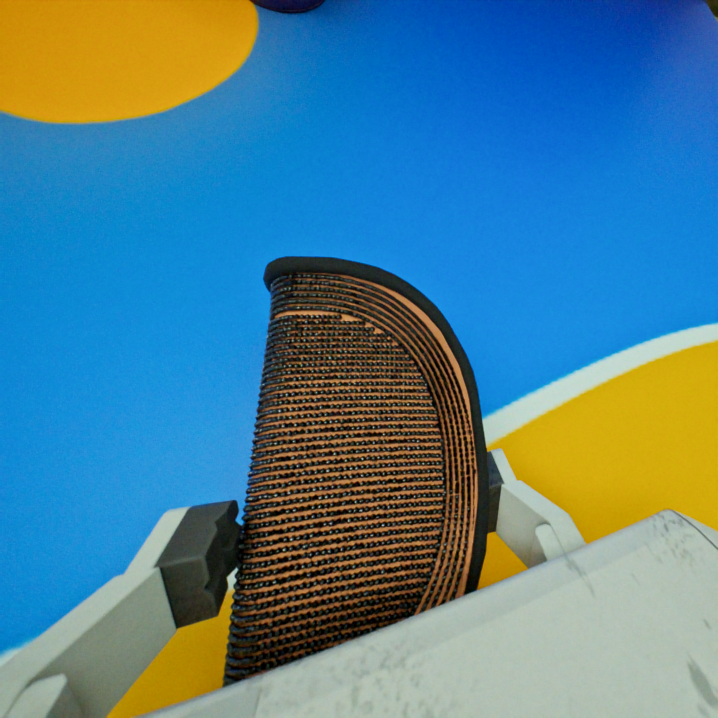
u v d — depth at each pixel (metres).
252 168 0.143
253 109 0.154
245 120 0.151
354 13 0.204
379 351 0.100
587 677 0.050
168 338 0.110
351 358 0.097
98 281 0.109
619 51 0.306
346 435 0.089
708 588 0.067
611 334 0.176
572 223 0.198
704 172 0.274
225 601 0.092
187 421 0.104
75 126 0.124
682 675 0.053
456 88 0.209
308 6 0.189
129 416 0.099
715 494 0.161
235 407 0.110
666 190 0.245
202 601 0.066
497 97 0.219
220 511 0.074
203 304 0.118
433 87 0.202
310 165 0.154
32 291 0.101
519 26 0.263
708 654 0.056
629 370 0.171
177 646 0.085
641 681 0.051
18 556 0.080
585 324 0.173
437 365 0.104
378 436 0.092
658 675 0.052
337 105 0.172
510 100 0.222
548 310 0.168
